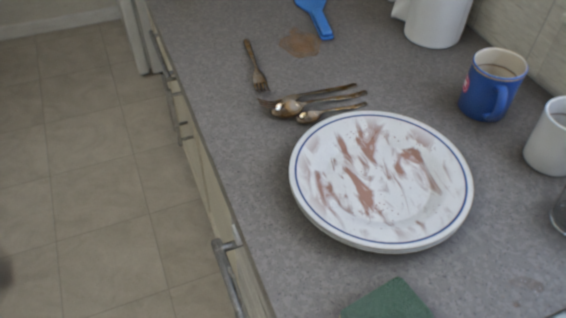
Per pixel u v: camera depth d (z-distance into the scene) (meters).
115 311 1.552
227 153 0.775
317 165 0.725
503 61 0.813
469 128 0.814
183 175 1.935
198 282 1.619
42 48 2.518
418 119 0.829
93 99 2.248
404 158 0.746
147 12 2.026
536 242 0.664
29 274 1.643
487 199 0.713
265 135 0.803
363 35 1.001
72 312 1.551
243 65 0.933
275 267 0.637
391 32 1.008
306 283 0.621
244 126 0.818
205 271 1.646
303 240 0.665
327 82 0.897
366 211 0.678
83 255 1.690
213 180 1.231
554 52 0.845
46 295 1.591
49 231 1.758
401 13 1.019
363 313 0.561
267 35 1.001
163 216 1.800
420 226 0.645
